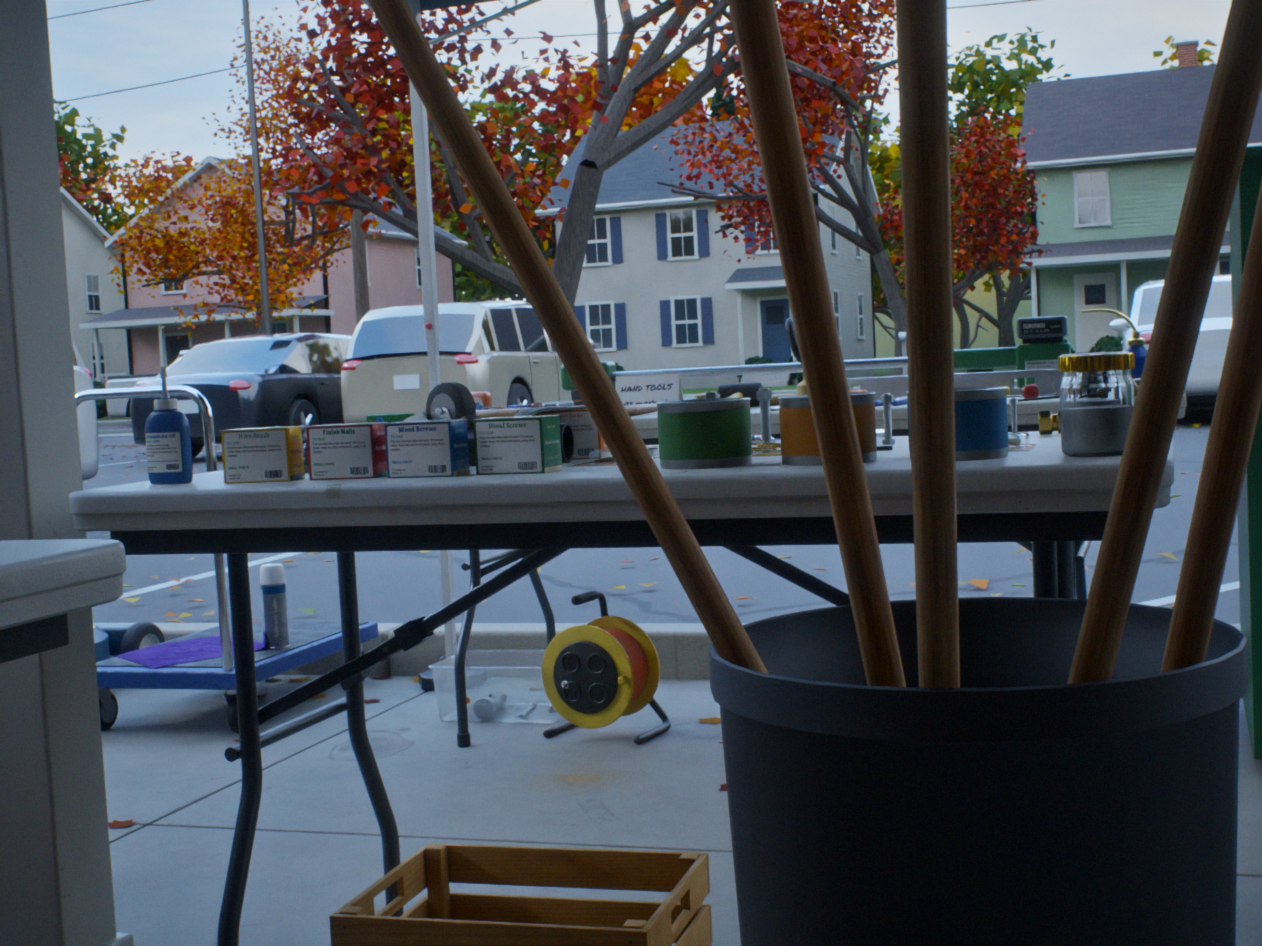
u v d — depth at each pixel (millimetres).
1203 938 1186
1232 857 1226
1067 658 1476
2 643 1179
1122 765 1129
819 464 1680
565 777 3418
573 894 2657
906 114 924
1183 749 1154
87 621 2108
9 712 2041
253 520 1799
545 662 3768
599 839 2958
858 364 3891
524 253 1294
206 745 3900
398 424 1821
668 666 4418
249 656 2000
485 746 3739
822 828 1180
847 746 1158
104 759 3808
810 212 1052
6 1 1993
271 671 4074
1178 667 1160
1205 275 986
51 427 2051
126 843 3092
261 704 4363
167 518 1833
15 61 2006
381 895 2703
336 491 1760
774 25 1002
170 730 4092
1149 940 1152
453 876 2247
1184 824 1161
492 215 1299
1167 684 1134
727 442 1722
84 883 2088
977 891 1133
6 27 1992
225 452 1888
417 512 1736
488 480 1713
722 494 1625
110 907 2137
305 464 2046
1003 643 1504
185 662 4078
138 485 1949
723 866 2762
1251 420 1084
